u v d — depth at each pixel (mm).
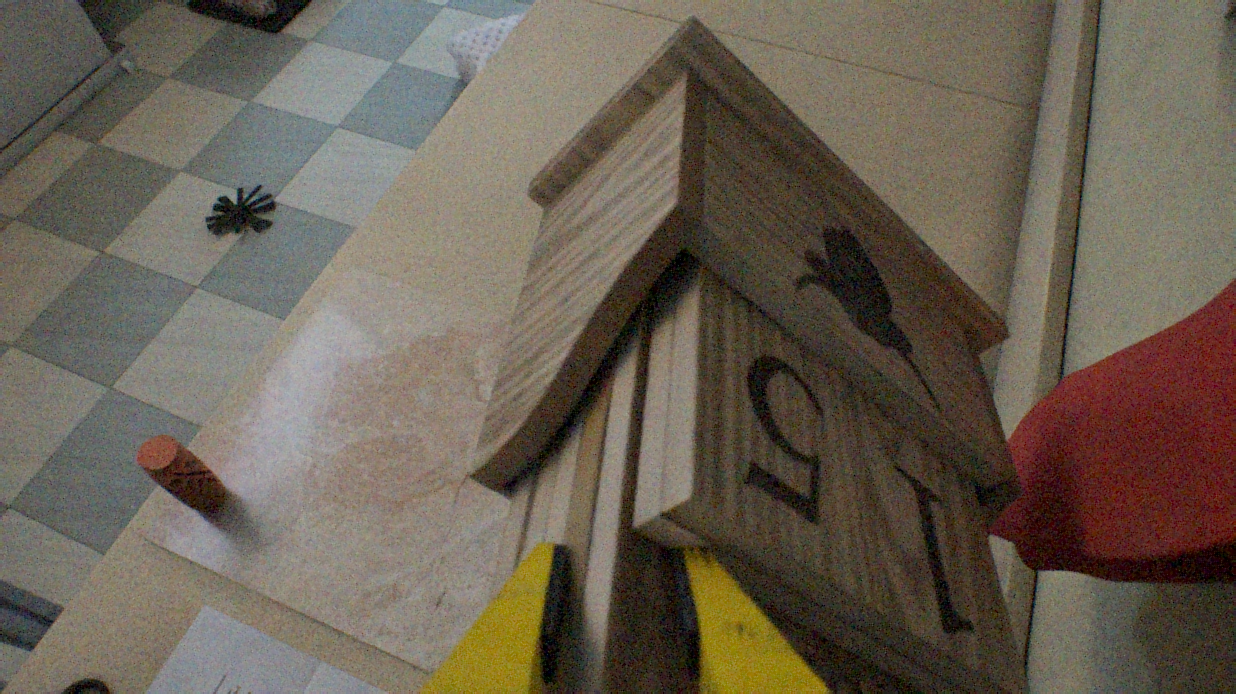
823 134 850
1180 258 439
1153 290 461
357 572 590
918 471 206
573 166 243
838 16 967
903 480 197
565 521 156
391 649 559
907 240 251
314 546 601
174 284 1895
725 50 216
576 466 166
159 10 2517
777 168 226
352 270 750
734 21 962
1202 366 211
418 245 768
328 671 552
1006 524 303
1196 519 186
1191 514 190
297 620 572
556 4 984
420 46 2394
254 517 614
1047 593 469
